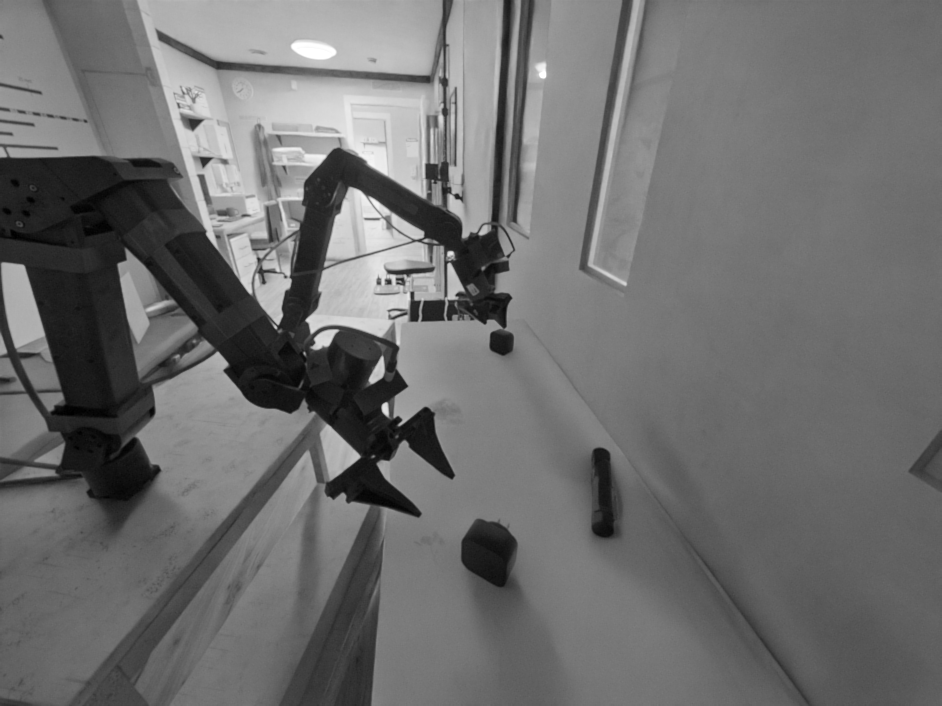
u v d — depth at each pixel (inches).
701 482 17.06
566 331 32.04
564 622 14.50
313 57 149.87
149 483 19.16
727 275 15.14
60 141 96.66
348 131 194.92
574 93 28.52
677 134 17.65
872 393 10.43
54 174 11.49
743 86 14.06
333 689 32.29
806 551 12.44
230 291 15.02
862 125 10.40
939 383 9.07
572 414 27.05
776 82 12.79
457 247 28.51
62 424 15.68
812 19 11.57
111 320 15.22
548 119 34.14
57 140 95.85
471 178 80.98
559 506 19.55
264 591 35.32
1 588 14.31
